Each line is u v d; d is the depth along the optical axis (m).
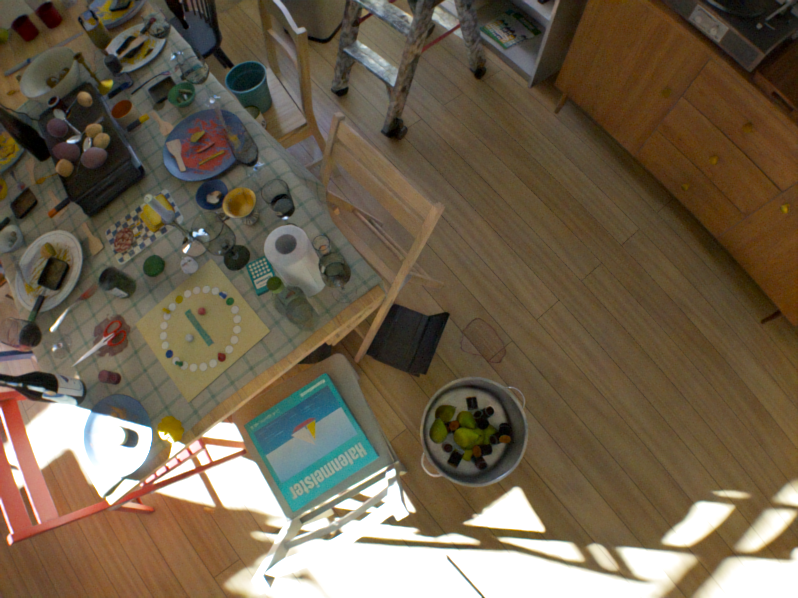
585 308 1.868
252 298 1.101
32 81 1.275
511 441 1.677
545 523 1.614
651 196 2.033
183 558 1.568
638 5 1.361
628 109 1.720
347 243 1.142
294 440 1.223
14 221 1.178
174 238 1.152
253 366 1.049
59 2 1.502
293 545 1.021
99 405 1.002
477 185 2.045
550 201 2.021
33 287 1.104
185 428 1.004
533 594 1.535
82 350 1.059
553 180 2.054
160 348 1.058
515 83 2.233
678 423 1.718
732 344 1.815
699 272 1.917
